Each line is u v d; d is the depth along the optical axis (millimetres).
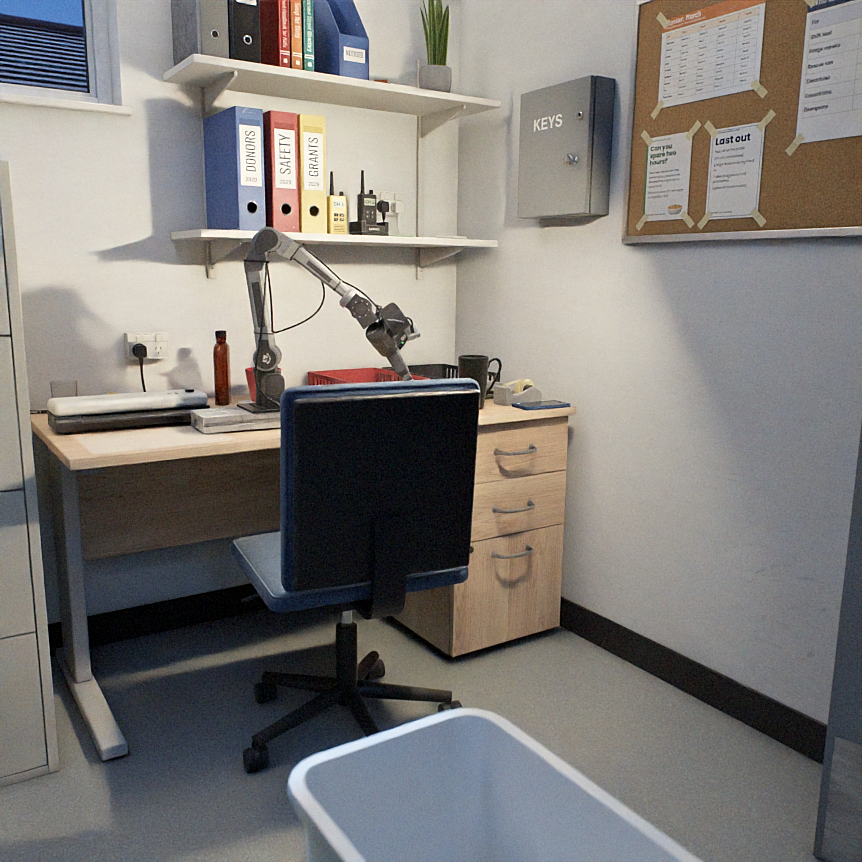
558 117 2324
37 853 1599
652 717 2117
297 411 1555
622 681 2303
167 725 2054
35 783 1817
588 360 2447
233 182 2220
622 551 2404
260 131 2208
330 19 2316
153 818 1705
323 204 2341
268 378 2009
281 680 2121
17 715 1793
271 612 2741
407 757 941
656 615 2317
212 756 1925
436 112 2693
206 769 1875
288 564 1665
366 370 2799
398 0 2673
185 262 2440
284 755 1932
